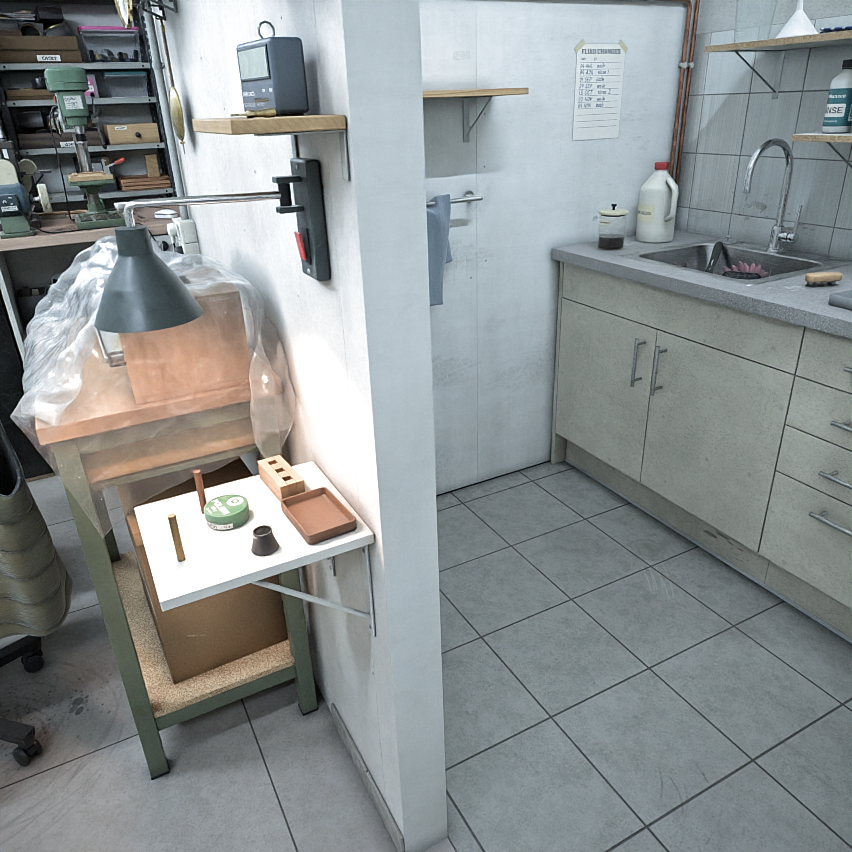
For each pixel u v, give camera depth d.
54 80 2.549
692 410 2.156
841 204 2.175
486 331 2.537
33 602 1.501
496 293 2.496
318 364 1.159
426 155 2.178
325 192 0.945
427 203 2.164
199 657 1.628
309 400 1.261
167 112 1.789
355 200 0.858
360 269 0.896
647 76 2.463
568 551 2.352
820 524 1.848
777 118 2.296
